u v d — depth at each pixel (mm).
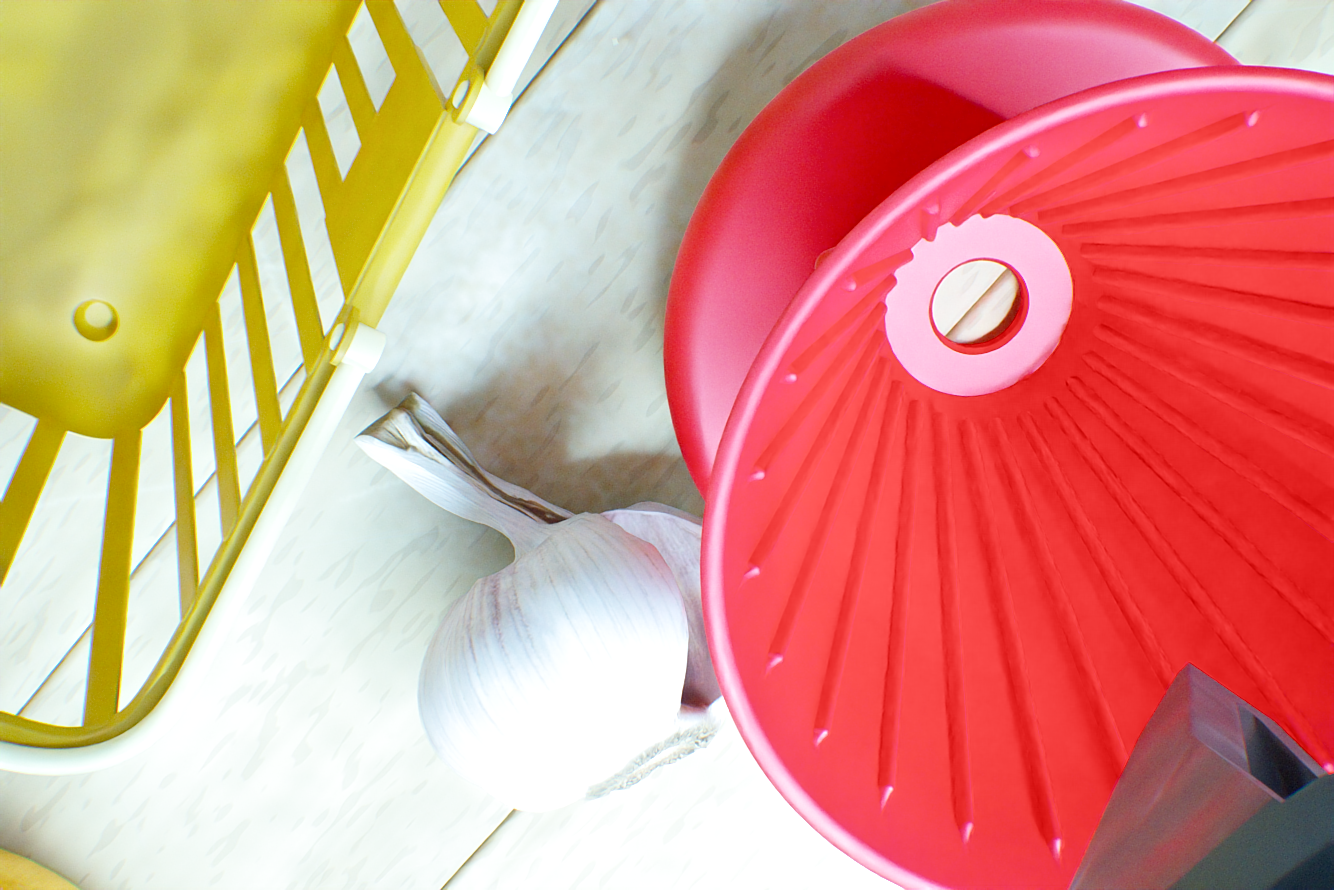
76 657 322
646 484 322
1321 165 238
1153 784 133
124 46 281
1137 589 290
